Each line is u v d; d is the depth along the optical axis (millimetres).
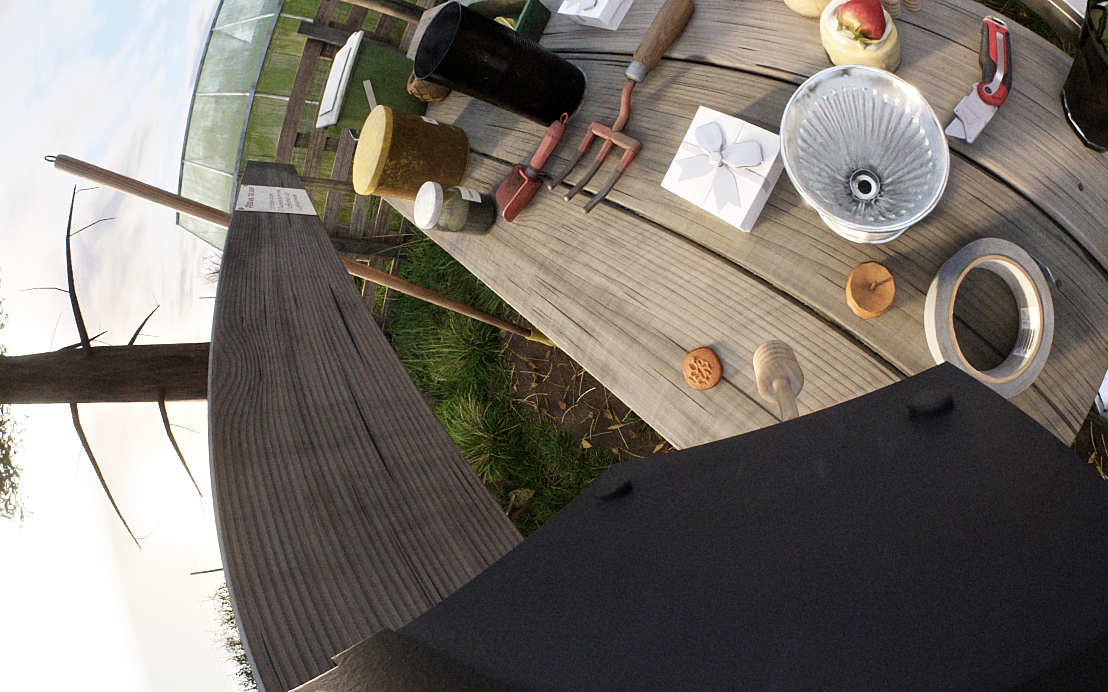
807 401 271
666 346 375
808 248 263
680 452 62
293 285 315
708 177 290
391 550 149
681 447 365
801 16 214
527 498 1708
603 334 434
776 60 249
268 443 167
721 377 332
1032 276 93
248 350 218
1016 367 111
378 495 172
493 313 1902
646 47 316
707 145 277
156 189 349
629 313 407
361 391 234
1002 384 118
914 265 194
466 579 150
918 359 196
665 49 320
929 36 125
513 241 542
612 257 419
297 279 328
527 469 1764
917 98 116
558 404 1601
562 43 445
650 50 316
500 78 355
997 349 139
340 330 284
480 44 312
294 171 782
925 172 135
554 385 1638
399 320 2615
